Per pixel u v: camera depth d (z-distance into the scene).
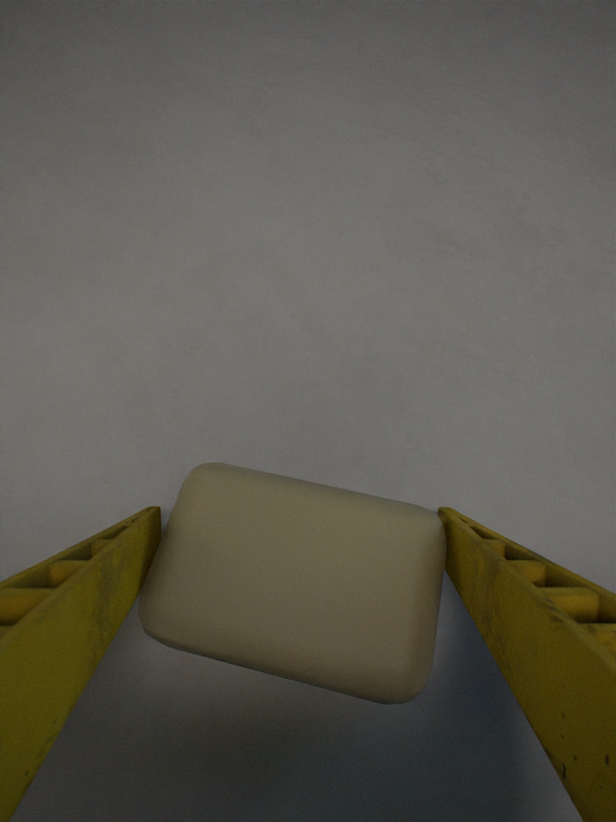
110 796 0.147
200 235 0.254
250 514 0.155
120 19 0.355
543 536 0.182
